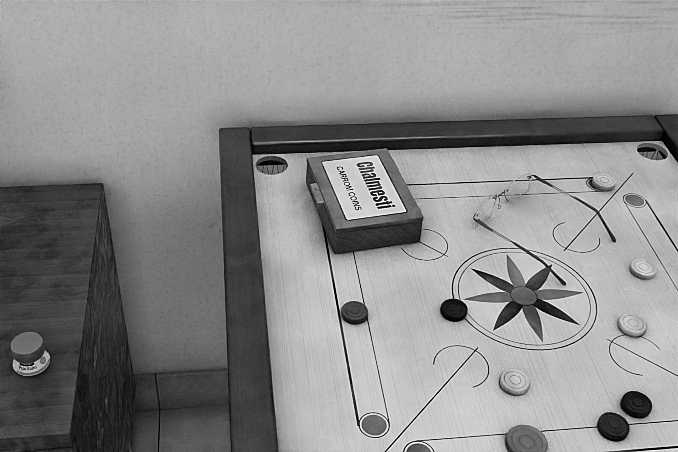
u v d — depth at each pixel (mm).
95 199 1264
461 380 919
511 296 1021
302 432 858
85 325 1082
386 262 1056
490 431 870
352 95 1266
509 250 1084
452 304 994
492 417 884
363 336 960
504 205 1153
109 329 1293
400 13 1190
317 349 943
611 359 952
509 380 912
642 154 1306
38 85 1191
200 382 1619
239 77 1223
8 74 1175
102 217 1273
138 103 1230
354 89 1260
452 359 941
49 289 1119
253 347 915
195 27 1165
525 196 1171
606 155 1255
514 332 976
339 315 983
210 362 1601
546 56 1265
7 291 1112
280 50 1204
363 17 1187
